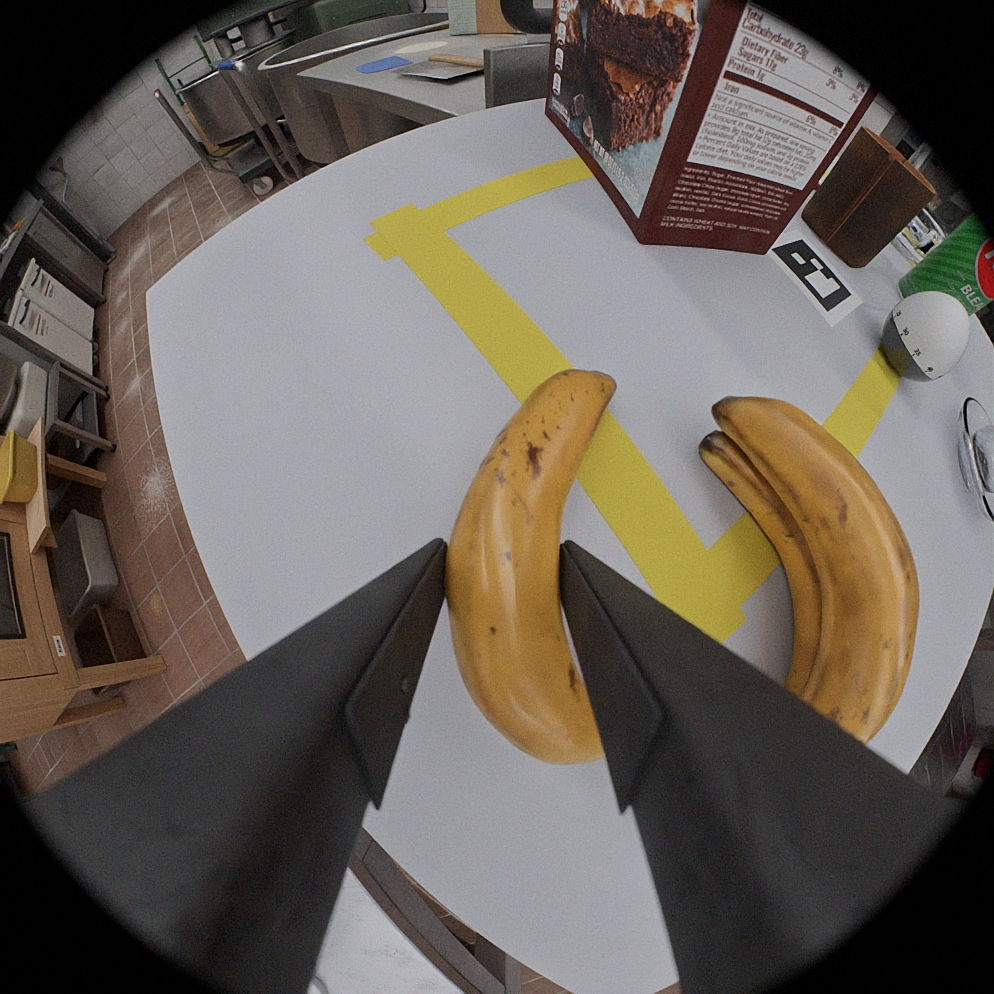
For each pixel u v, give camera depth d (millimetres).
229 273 166
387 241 163
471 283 155
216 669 968
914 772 567
